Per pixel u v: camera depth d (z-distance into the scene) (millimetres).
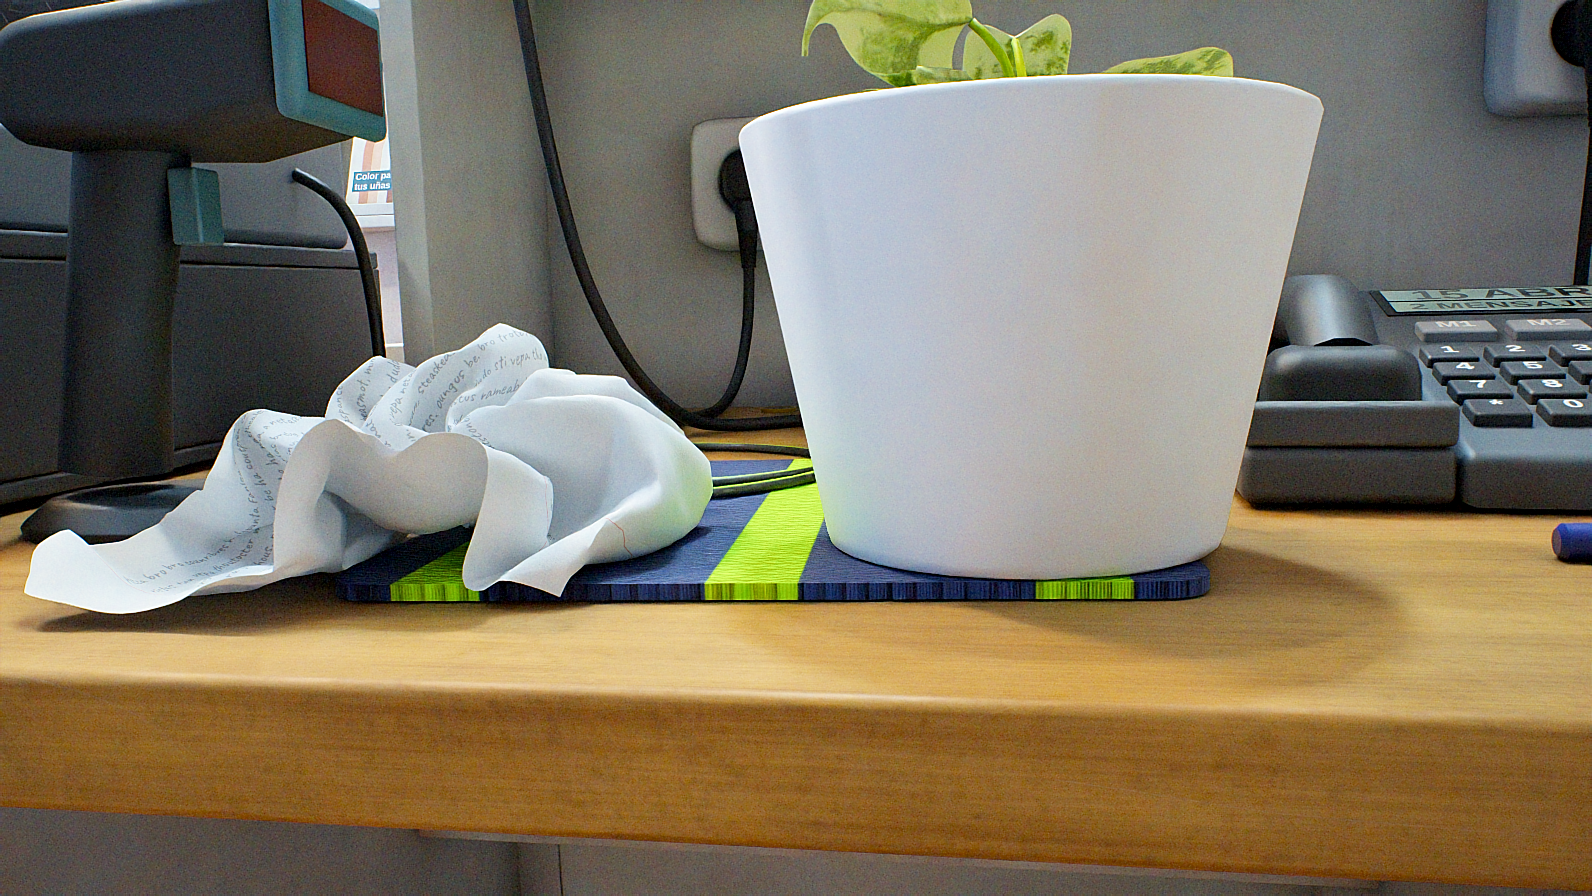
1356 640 239
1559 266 691
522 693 224
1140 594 273
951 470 270
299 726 233
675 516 314
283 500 274
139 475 390
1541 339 453
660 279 782
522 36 555
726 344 780
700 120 763
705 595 282
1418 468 364
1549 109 662
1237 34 703
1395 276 707
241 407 563
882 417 276
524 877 859
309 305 618
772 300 771
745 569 295
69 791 244
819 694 216
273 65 347
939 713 211
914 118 248
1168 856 207
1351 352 378
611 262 786
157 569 314
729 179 706
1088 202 246
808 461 483
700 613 273
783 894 827
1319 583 285
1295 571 297
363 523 327
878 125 252
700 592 282
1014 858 212
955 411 265
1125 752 206
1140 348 258
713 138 725
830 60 744
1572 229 687
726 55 755
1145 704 206
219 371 547
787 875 825
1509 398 394
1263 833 204
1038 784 209
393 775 231
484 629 264
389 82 618
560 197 569
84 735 241
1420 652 230
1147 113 241
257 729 234
